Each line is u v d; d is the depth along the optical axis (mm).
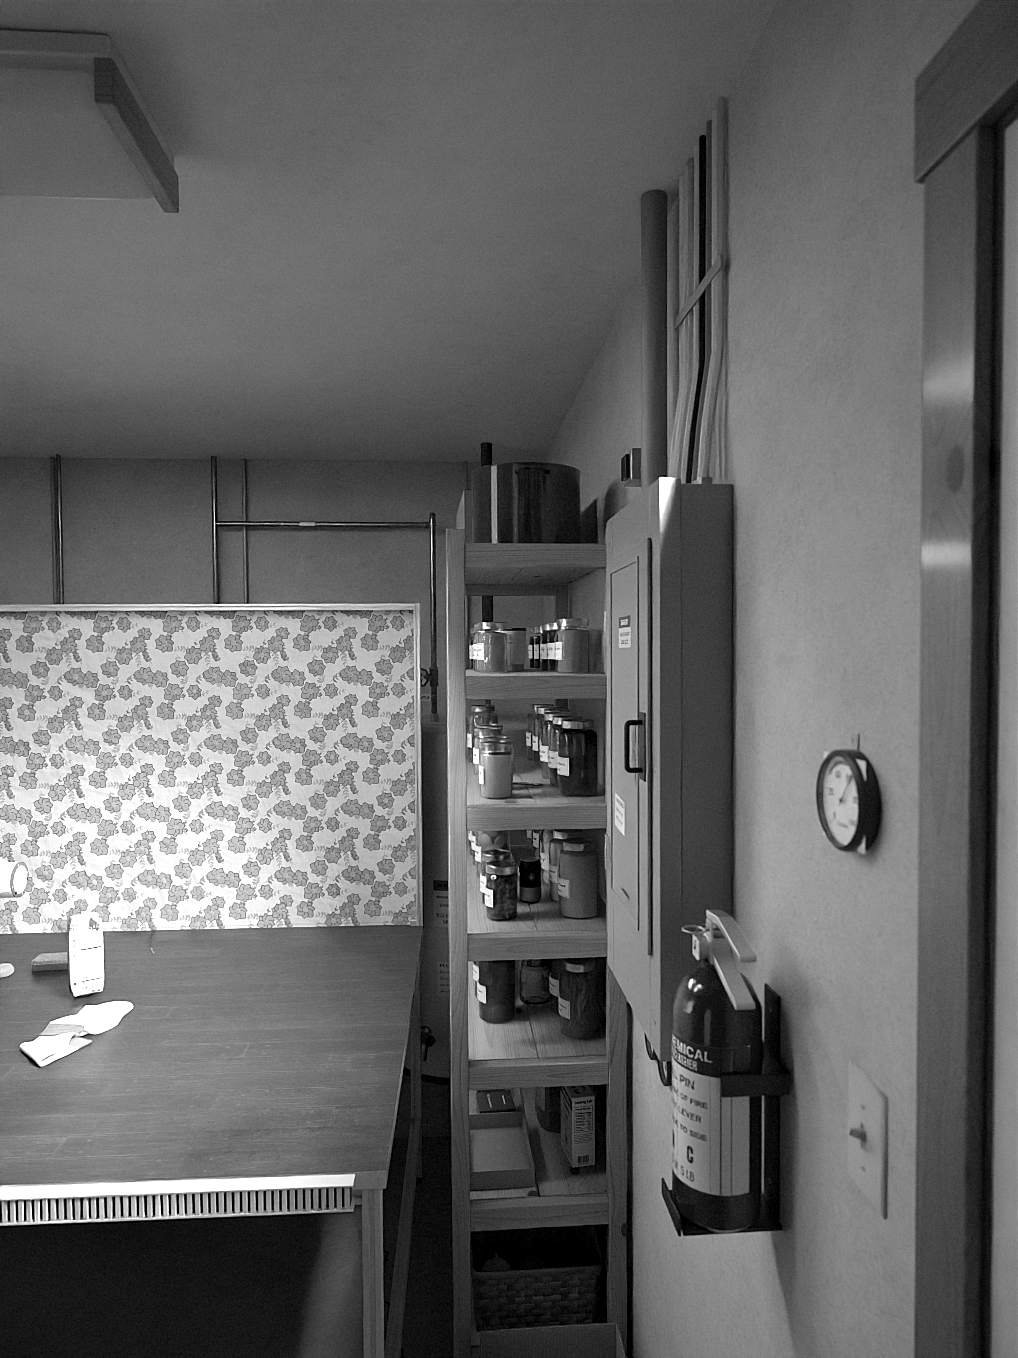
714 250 1216
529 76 1140
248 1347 2048
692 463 1285
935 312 667
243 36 1063
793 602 979
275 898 2663
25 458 3287
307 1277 2276
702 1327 1356
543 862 2204
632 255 1654
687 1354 1443
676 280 1453
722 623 1182
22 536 3295
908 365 733
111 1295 2217
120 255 1640
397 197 1439
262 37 1065
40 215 1490
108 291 1801
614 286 1792
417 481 3402
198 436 2991
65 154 1166
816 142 908
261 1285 2249
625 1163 1851
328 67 1120
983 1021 635
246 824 2652
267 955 2417
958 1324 648
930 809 680
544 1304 1911
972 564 624
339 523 3325
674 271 1465
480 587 2632
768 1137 1059
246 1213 1364
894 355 756
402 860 2680
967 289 626
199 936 2585
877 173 782
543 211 1487
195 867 2647
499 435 3004
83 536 3312
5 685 2600
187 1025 1961
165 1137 1505
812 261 921
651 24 1047
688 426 1313
